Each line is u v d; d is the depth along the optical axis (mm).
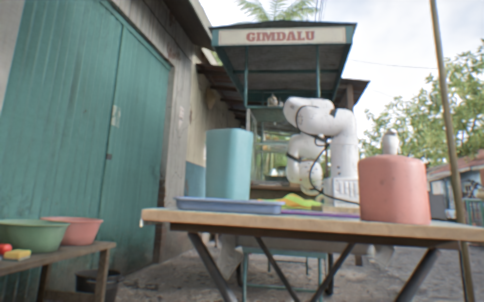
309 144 1506
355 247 1760
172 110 5239
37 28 2663
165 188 4924
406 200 734
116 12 3790
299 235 837
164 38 4964
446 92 2226
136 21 4110
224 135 1043
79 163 3144
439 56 2293
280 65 4575
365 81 5902
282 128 11135
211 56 6983
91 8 3392
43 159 2714
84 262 3211
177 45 5495
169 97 5267
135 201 4197
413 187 743
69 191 2991
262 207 804
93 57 3395
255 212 806
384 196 746
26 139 2544
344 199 1131
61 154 2927
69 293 2377
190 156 6072
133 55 4213
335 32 3314
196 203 825
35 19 2659
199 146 6626
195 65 6441
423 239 795
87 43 3309
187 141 5920
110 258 3633
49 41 2777
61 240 2235
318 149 1503
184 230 880
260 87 5408
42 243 1933
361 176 794
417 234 696
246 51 3627
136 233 4207
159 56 4947
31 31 2624
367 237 813
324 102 1453
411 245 796
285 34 3386
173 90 5292
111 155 3638
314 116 1235
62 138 2947
